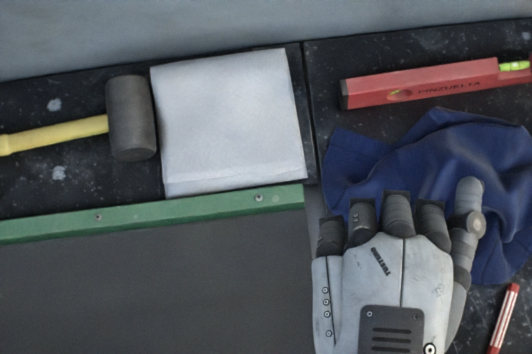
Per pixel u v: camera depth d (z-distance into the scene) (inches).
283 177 41.76
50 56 41.89
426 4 41.86
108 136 42.59
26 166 42.22
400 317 17.33
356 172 41.72
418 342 17.24
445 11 42.85
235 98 42.11
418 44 43.75
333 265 18.04
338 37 44.38
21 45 40.24
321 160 42.10
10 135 41.62
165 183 41.82
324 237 18.78
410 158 40.90
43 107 43.07
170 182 41.59
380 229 20.79
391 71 43.35
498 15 43.98
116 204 41.62
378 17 42.66
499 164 40.85
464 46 43.69
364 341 17.22
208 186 41.60
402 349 17.12
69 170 42.13
